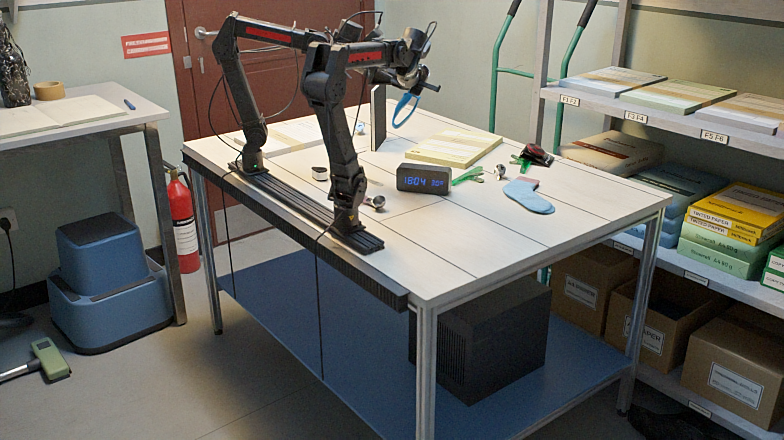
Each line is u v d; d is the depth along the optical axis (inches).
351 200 65.56
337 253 64.07
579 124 107.72
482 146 87.89
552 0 84.45
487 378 76.50
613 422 86.98
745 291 74.73
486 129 123.94
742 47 85.49
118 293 100.40
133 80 110.93
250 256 127.50
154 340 103.75
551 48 107.99
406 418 74.71
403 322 91.38
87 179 111.56
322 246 66.09
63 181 109.34
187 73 115.45
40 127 85.43
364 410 75.92
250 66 122.88
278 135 92.56
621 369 82.74
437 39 127.58
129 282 102.82
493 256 63.05
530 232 67.43
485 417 74.76
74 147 108.67
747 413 79.94
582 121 107.13
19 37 99.01
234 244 131.92
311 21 127.57
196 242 121.13
